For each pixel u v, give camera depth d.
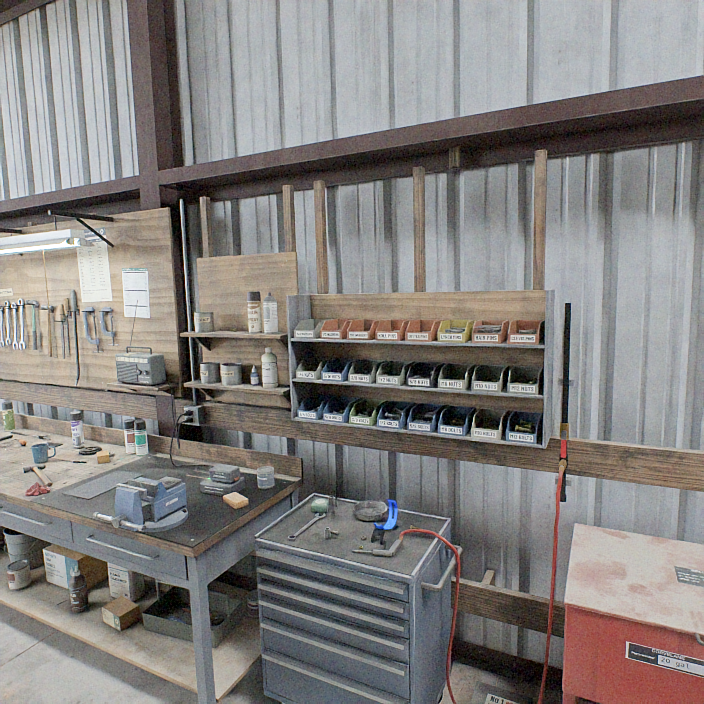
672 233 1.857
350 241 2.455
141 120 2.706
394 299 2.155
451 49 2.149
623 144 1.886
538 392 1.784
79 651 2.558
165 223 2.696
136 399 3.003
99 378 3.107
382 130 2.105
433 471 2.411
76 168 3.282
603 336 2.033
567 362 1.841
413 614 1.723
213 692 1.975
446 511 2.406
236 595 2.681
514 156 2.065
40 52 3.311
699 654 1.294
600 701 1.424
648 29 1.808
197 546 1.837
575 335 2.051
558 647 2.244
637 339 1.952
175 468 2.632
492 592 2.142
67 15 3.146
